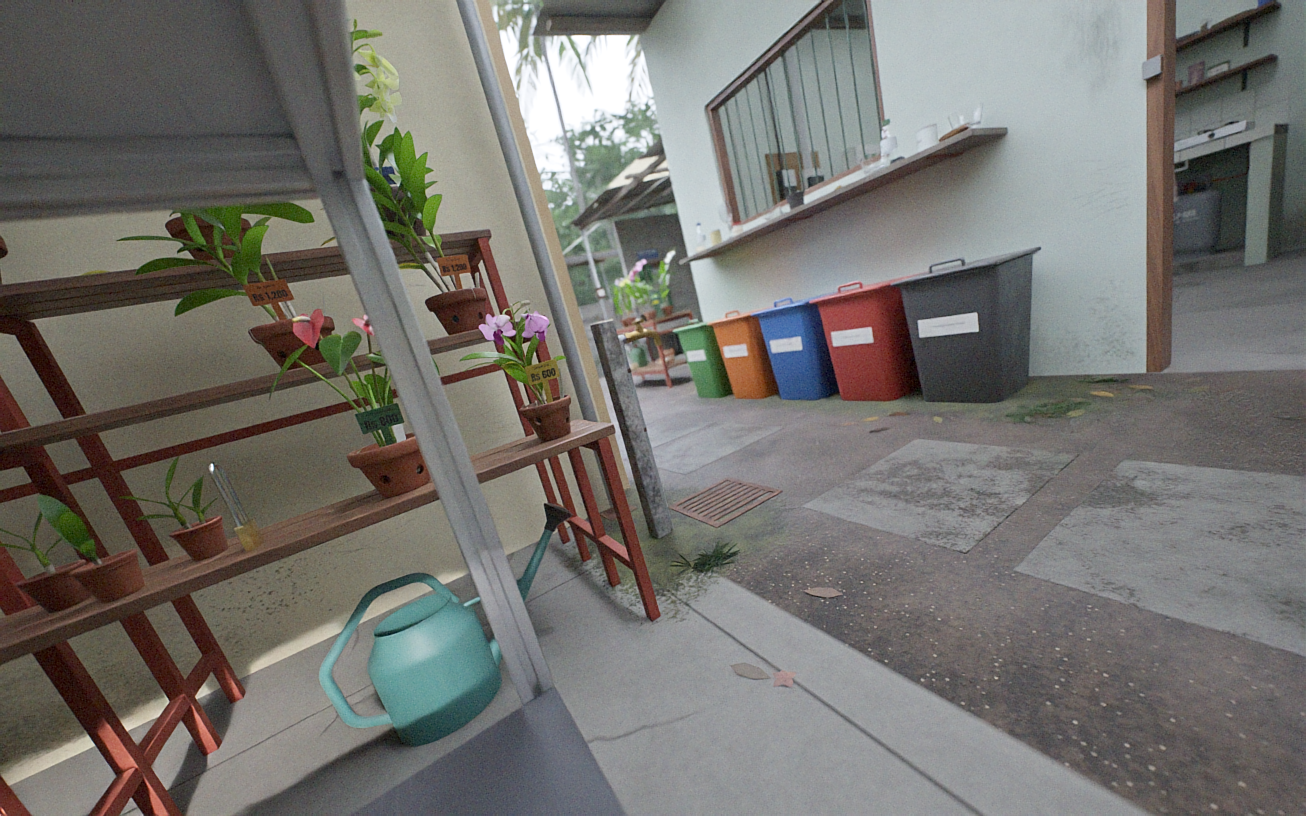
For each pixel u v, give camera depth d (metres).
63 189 0.326
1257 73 3.129
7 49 0.249
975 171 1.900
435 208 0.915
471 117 1.375
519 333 0.845
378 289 0.435
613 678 0.858
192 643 1.139
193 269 0.873
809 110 4.027
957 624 0.780
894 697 0.677
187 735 1.015
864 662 0.751
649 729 0.730
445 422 0.466
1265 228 3.000
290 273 1.024
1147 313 1.624
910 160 1.836
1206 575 0.745
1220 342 1.788
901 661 0.736
